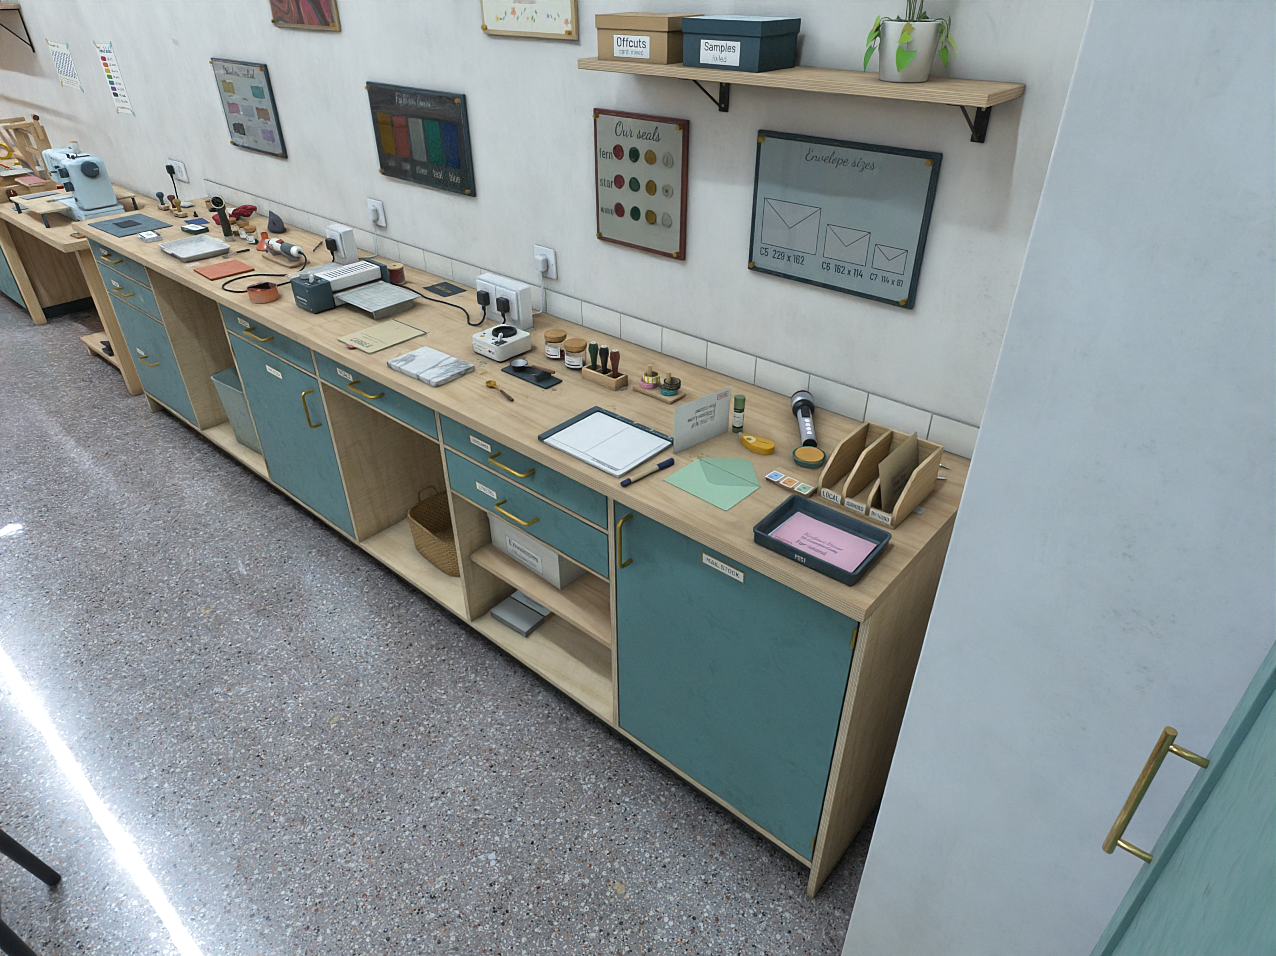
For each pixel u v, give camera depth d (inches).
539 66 80.28
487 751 84.52
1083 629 36.61
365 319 93.63
